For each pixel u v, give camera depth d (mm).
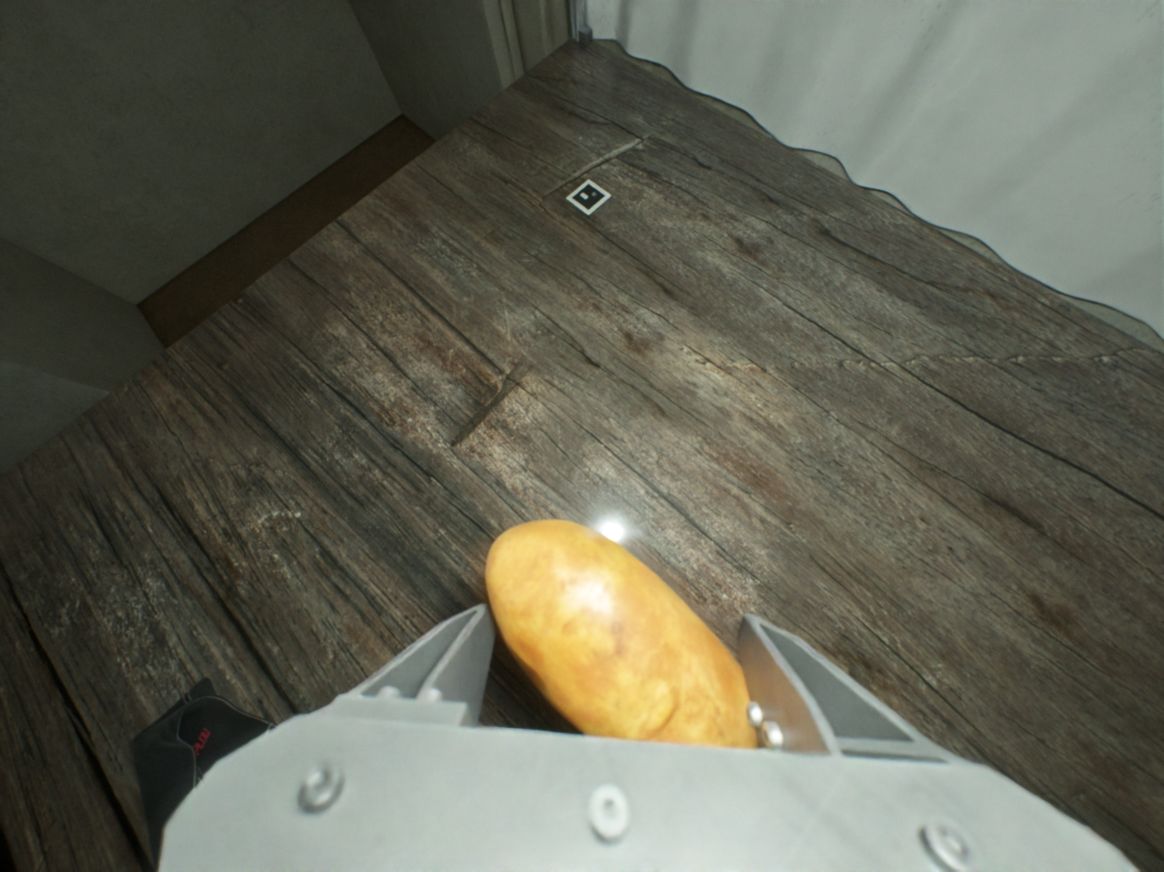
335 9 1485
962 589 400
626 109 642
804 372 483
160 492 511
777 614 408
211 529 490
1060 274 472
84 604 476
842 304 505
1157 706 360
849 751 79
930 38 420
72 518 511
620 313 530
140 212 1492
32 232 1342
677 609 108
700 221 563
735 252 543
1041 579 397
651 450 471
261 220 1756
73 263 1460
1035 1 357
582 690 96
